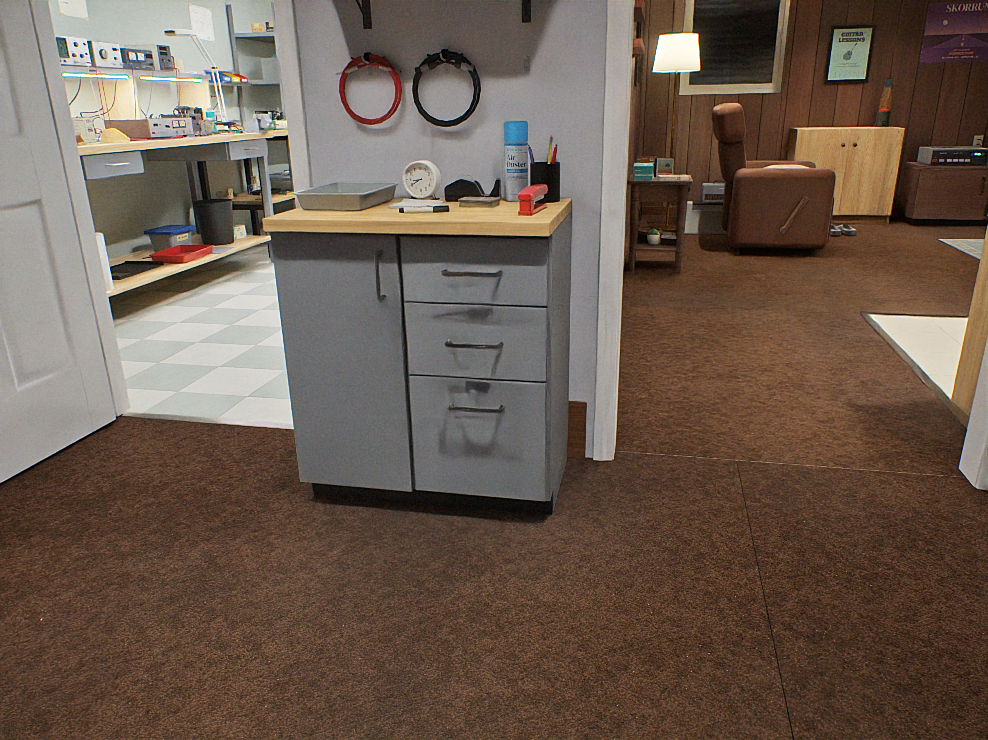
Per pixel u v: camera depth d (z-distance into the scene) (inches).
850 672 56.62
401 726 52.49
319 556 72.56
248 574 69.97
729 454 91.80
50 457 94.50
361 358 74.34
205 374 123.10
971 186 242.42
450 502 81.20
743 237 205.36
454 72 79.55
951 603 64.10
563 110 78.55
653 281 180.68
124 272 163.40
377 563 71.27
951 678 55.85
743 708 53.47
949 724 51.77
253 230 241.07
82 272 96.99
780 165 210.32
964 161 241.33
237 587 68.09
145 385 118.71
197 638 61.62
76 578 69.86
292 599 66.28
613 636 60.92
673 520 77.60
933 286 170.80
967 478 84.81
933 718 52.29
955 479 84.78
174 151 184.04
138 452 95.42
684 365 122.96
